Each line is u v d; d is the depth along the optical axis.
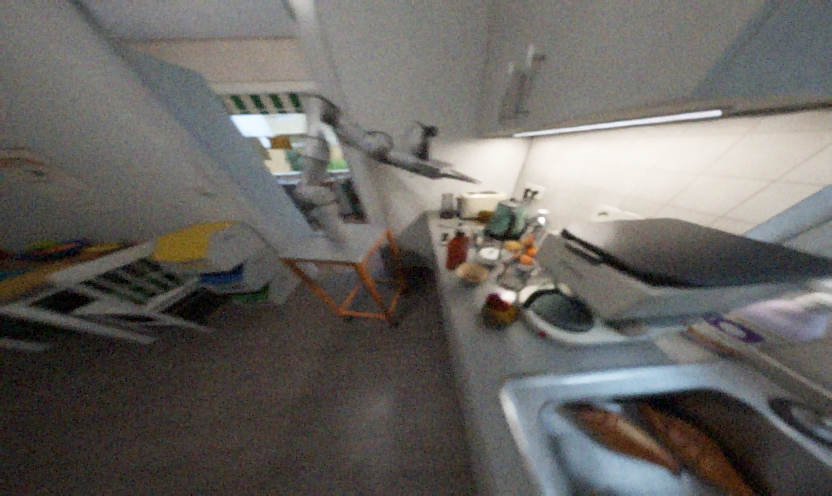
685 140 0.411
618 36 0.268
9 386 0.967
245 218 1.161
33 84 0.671
